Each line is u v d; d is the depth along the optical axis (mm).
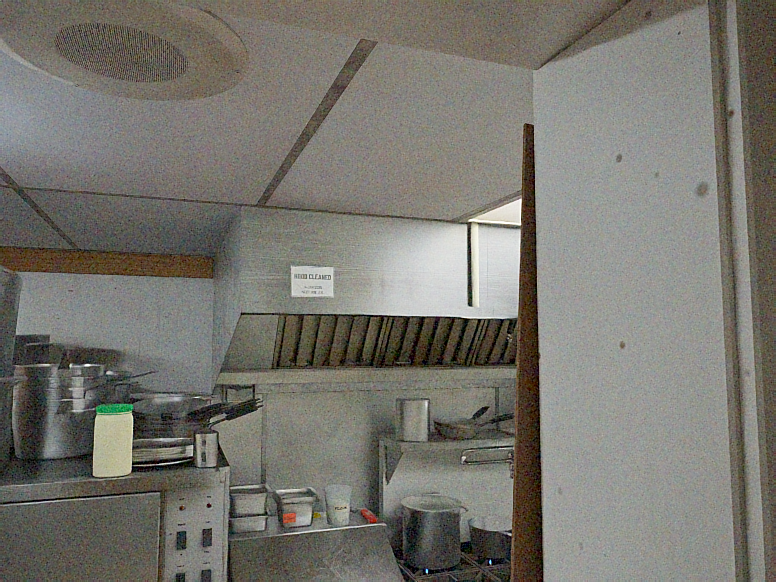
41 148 1195
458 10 339
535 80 412
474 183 1442
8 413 1592
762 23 273
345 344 2779
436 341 2876
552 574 376
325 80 887
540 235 400
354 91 925
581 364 356
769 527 250
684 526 282
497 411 3144
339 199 1615
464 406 3083
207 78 847
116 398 2127
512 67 838
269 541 2272
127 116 1017
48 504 1486
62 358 1671
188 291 2670
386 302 1829
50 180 1439
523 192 417
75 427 1812
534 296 413
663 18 304
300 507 2396
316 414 2819
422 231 1890
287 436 2765
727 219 269
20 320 2439
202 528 1653
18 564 1454
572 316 366
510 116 1012
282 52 799
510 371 3106
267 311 1669
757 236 261
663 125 302
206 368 2669
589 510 346
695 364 279
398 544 2728
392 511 2731
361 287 1806
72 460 1773
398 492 2748
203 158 1254
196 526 1648
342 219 1803
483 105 967
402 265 1857
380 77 875
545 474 387
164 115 1013
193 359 2653
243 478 2684
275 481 2730
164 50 763
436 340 2873
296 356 2709
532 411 405
